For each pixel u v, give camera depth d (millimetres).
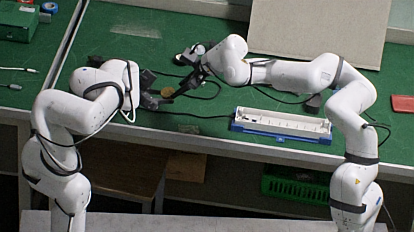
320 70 3107
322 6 3869
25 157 3072
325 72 3112
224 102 3682
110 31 3940
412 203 4186
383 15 3861
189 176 4155
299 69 3128
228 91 3730
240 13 4045
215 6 4040
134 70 3259
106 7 4056
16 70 3716
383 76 3876
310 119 3602
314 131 3543
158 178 3815
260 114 3614
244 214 4374
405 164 3518
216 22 4044
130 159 3878
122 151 3907
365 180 3101
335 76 3131
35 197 4052
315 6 3871
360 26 3872
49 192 3139
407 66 3936
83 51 3833
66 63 3771
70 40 4147
